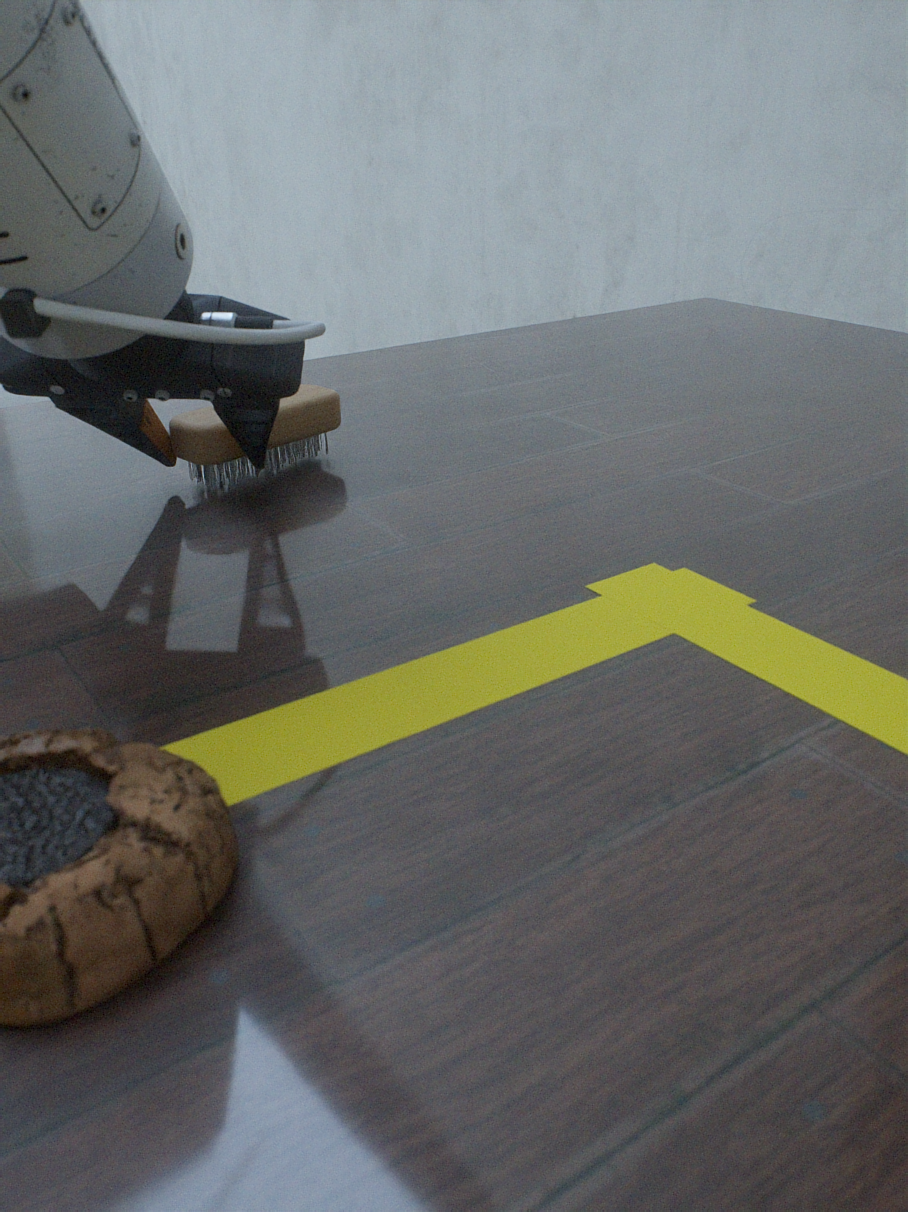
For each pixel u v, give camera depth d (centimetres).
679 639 35.7
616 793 27.8
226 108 235.0
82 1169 18.1
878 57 108.8
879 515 46.1
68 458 54.9
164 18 248.8
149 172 31.8
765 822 26.6
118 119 29.4
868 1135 18.6
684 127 131.8
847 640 35.5
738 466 52.5
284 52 207.4
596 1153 18.3
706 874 24.9
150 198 32.0
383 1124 18.9
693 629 36.3
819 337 80.7
